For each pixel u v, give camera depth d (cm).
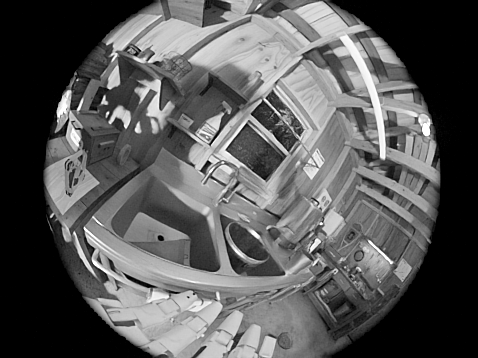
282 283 45.3
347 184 147.9
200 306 22.6
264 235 88.2
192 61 53.1
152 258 22.4
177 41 39.8
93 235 11.3
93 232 11.8
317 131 93.0
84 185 18.6
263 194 98.7
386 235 109.4
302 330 58.3
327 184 122.4
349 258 156.0
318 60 66.3
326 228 126.5
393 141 68.9
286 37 48.9
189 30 36.6
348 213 208.8
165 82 35.2
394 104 24.4
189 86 61.3
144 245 36.9
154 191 58.3
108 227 17.3
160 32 27.9
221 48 53.2
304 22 30.0
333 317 66.5
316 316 88.9
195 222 73.0
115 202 24.8
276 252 73.9
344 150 119.5
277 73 64.1
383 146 58.4
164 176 62.5
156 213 63.1
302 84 79.2
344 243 186.0
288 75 73.6
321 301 111.2
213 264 41.0
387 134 65.6
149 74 39.5
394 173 99.4
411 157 31.9
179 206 66.0
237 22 38.3
